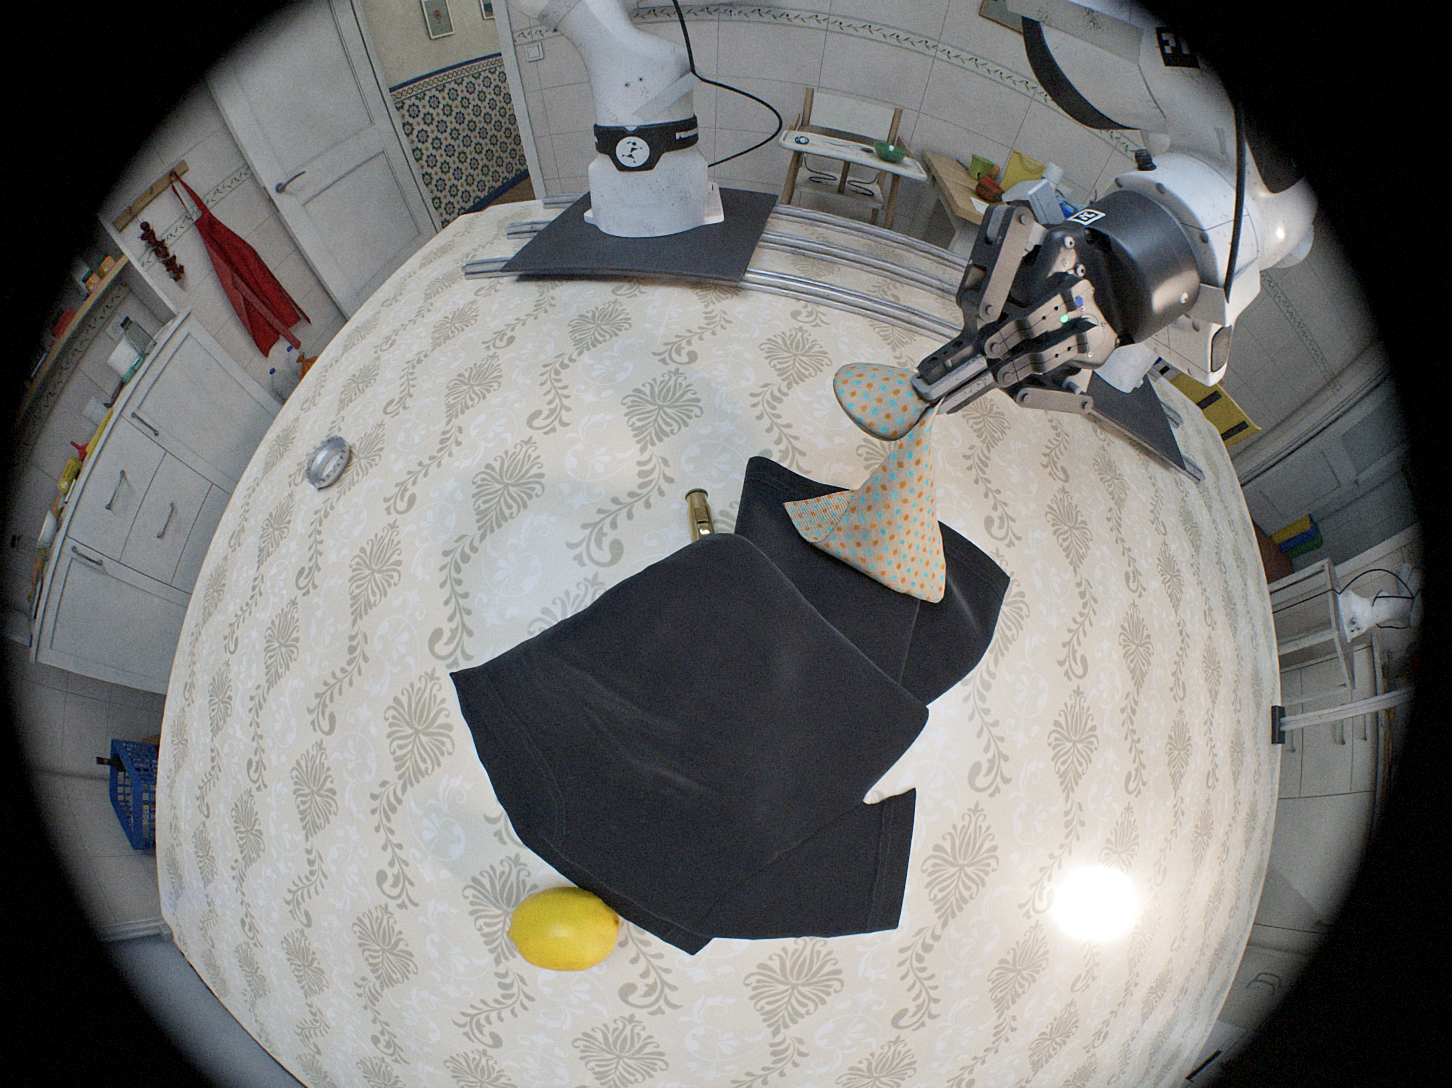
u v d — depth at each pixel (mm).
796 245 406
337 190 892
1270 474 1009
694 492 280
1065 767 229
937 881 207
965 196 718
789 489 282
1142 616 271
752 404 326
